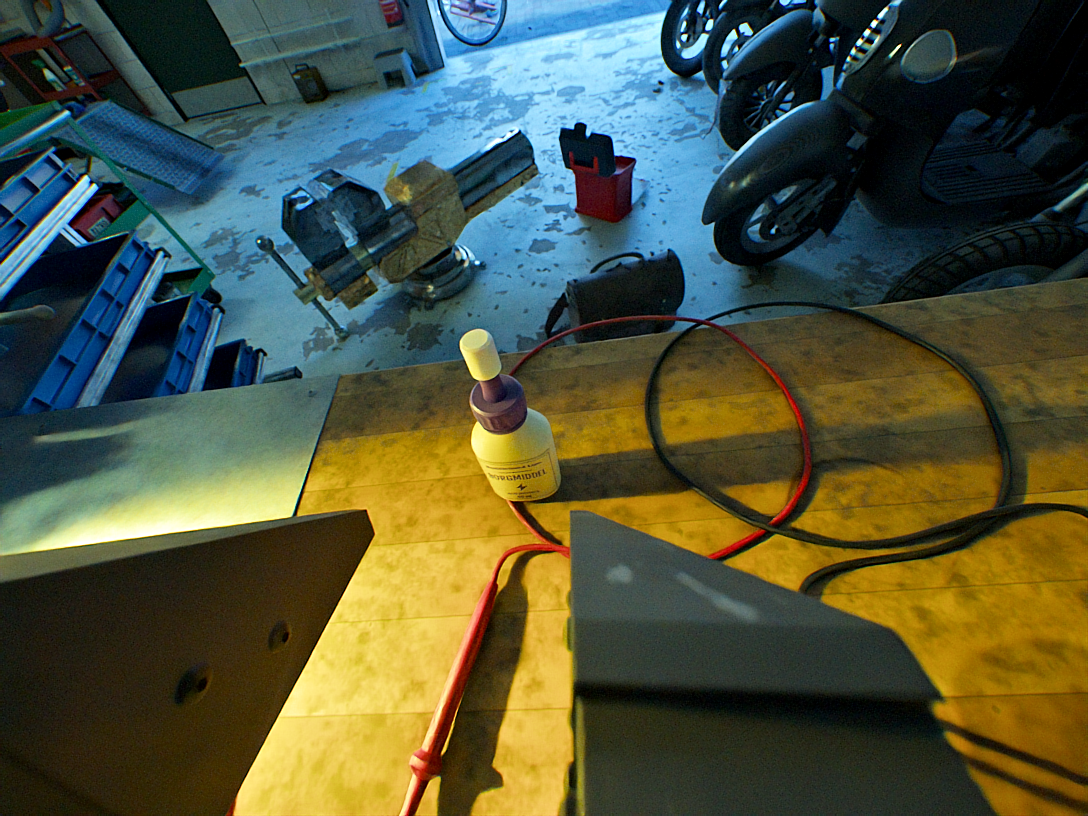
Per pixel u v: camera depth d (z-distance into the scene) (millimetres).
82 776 53
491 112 3105
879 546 206
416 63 4009
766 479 238
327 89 4158
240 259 2365
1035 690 169
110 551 62
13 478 335
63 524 299
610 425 276
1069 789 151
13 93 3702
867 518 217
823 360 280
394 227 1609
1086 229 1050
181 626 66
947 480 222
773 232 1563
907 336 277
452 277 1815
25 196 767
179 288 2007
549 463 218
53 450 347
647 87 2908
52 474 331
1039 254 937
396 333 1753
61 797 51
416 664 211
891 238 1613
